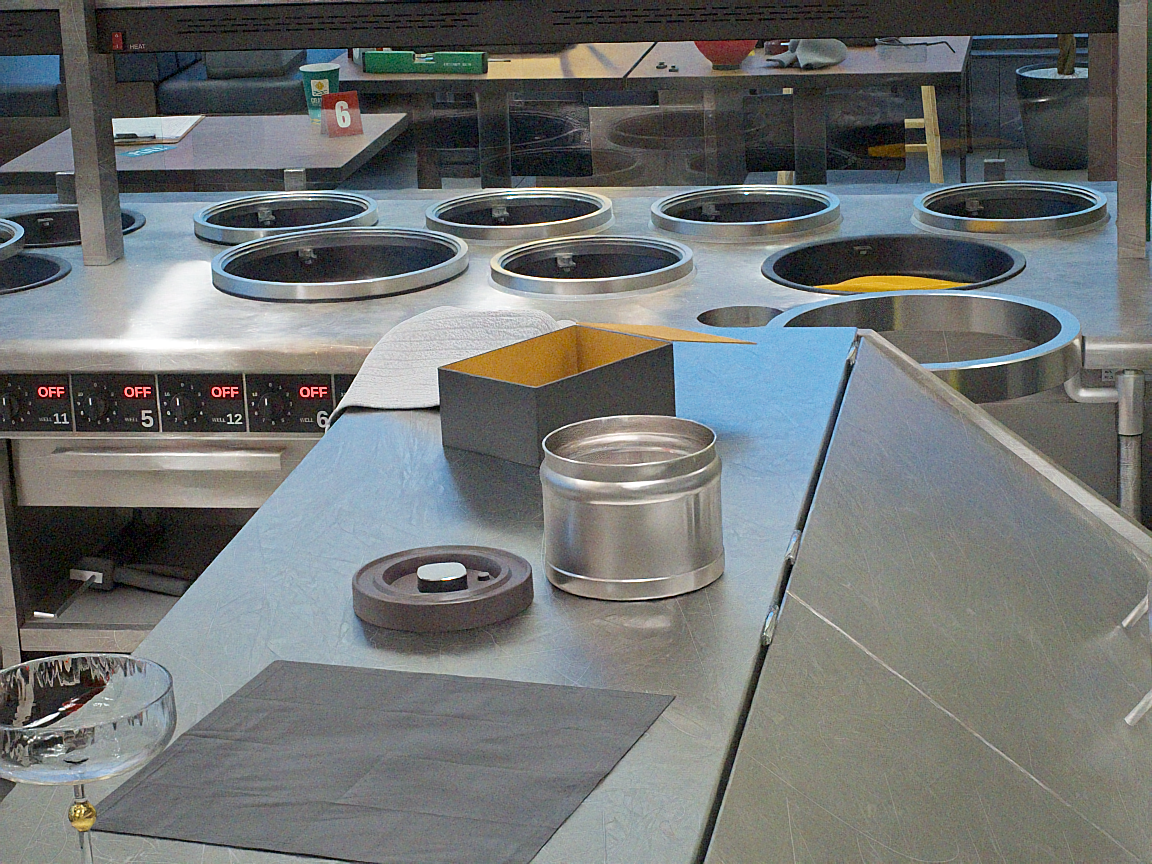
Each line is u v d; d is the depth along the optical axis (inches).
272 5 170.33
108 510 180.50
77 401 159.43
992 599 91.04
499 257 167.06
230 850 64.81
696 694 72.59
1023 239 169.98
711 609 78.55
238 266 172.69
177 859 64.48
